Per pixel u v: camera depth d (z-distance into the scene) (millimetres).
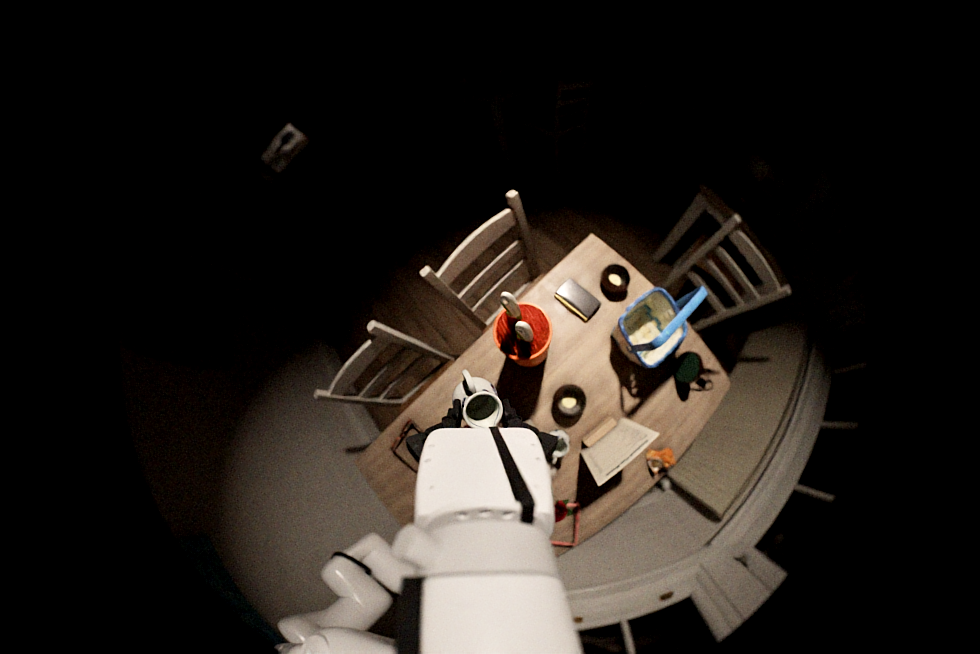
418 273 1646
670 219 1272
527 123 1231
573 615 322
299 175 1651
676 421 481
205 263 613
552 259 1427
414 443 184
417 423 647
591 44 1246
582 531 480
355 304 1753
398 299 1643
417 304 1595
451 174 1803
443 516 93
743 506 301
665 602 215
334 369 1533
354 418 1364
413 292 1622
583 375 569
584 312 577
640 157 1415
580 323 594
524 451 157
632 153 1440
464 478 125
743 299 726
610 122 1568
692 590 193
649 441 318
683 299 405
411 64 1962
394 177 2018
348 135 1707
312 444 916
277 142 1055
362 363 644
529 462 144
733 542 237
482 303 848
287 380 1039
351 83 2887
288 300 1385
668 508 719
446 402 638
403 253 1722
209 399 437
